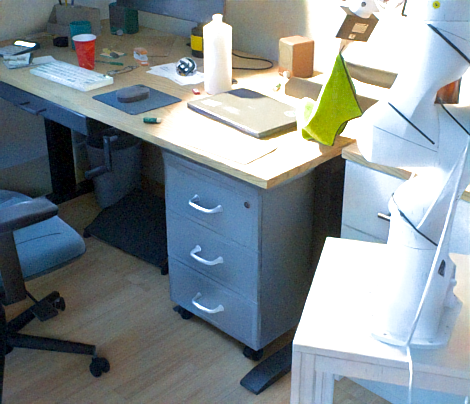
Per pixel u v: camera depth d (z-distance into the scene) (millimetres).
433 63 1187
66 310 2497
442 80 1194
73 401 2100
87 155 3397
